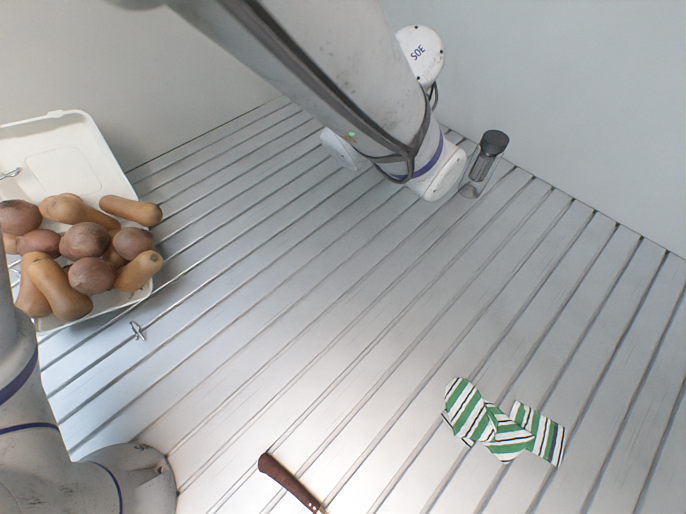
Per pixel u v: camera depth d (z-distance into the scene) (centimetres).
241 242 75.1
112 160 68.1
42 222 69.6
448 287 69.3
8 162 63.8
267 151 93.0
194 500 48.7
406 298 67.7
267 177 87.8
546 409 56.2
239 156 91.7
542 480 50.6
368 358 60.7
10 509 27.6
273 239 75.7
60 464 35.4
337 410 55.7
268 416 55.1
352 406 56.1
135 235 62.4
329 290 68.5
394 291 68.6
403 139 32.8
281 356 60.7
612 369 60.1
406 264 72.3
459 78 87.7
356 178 88.6
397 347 61.9
